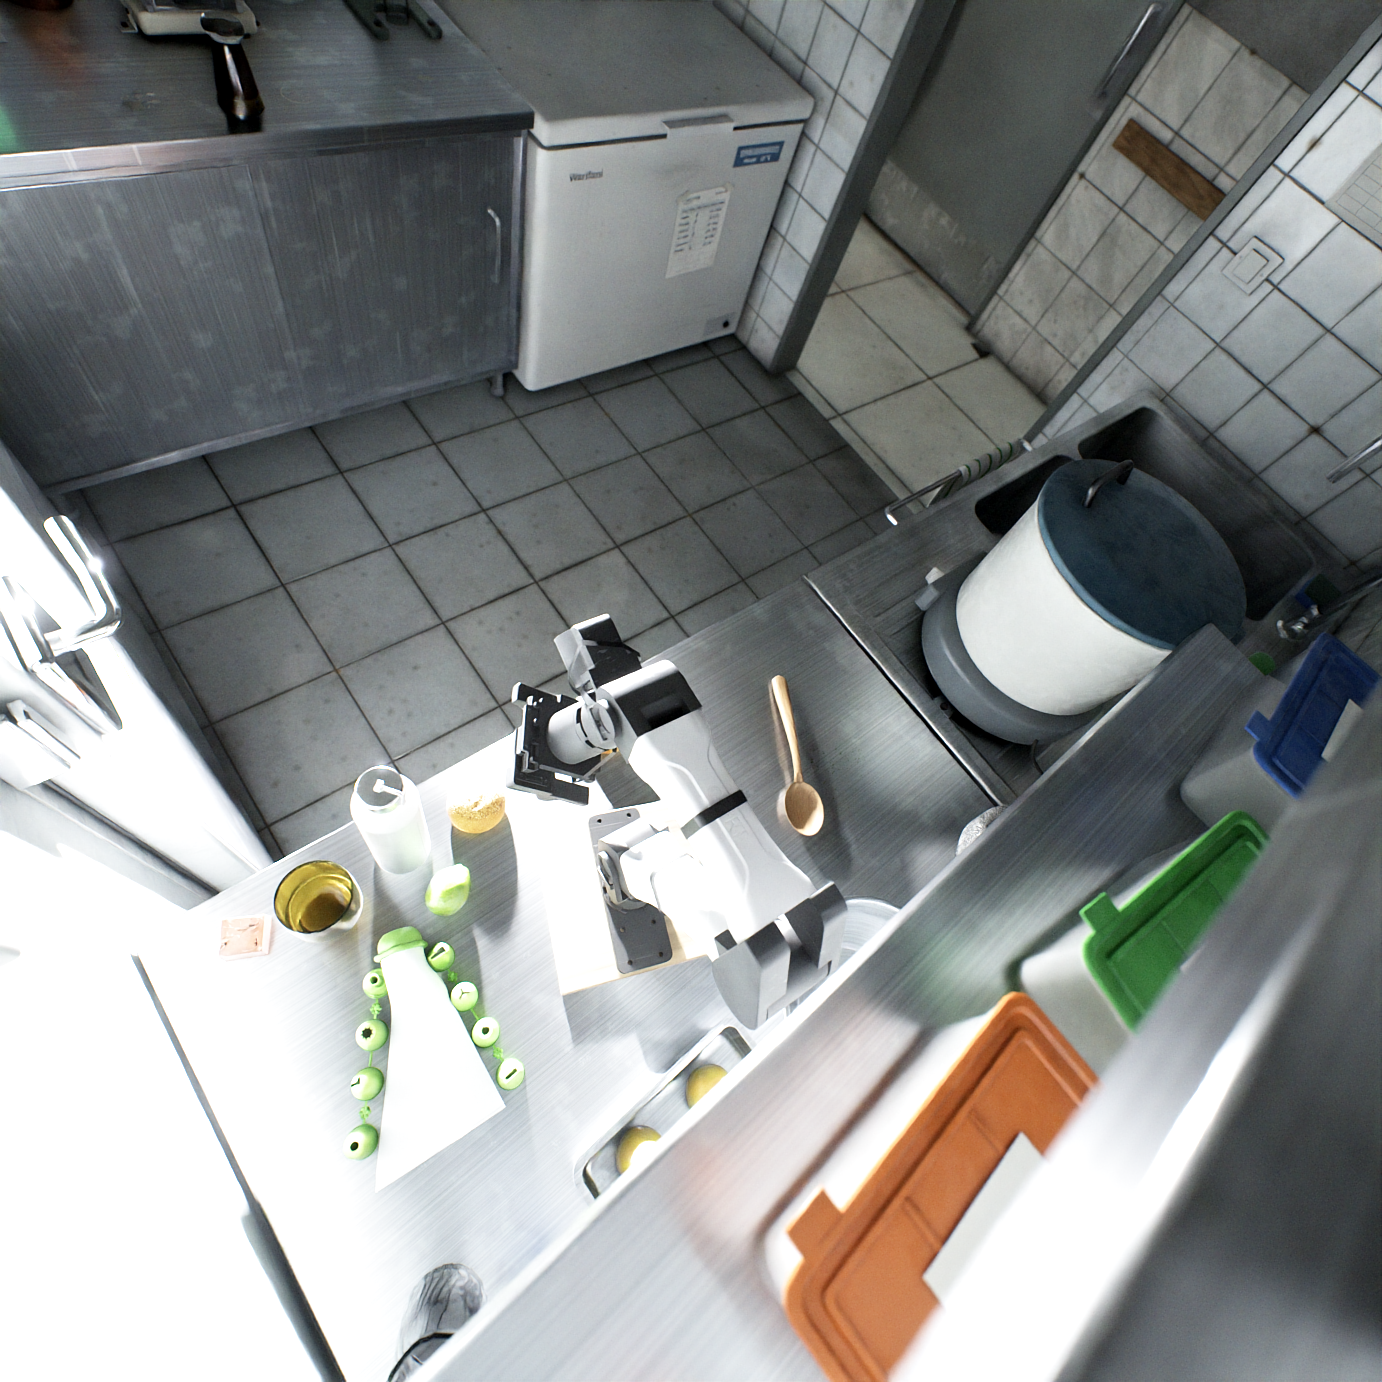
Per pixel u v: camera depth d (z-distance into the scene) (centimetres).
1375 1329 10.2
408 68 166.3
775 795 105.3
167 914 97.2
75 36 141.0
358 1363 66.8
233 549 194.3
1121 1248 10.0
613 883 80.7
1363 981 13.0
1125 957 43.1
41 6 141.2
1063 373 320.0
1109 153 271.7
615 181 199.6
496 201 189.4
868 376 306.4
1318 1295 10.2
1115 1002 41.3
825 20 209.9
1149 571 96.2
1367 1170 11.3
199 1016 75.6
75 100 132.9
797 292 261.3
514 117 170.2
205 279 159.0
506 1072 76.7
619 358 258.6
